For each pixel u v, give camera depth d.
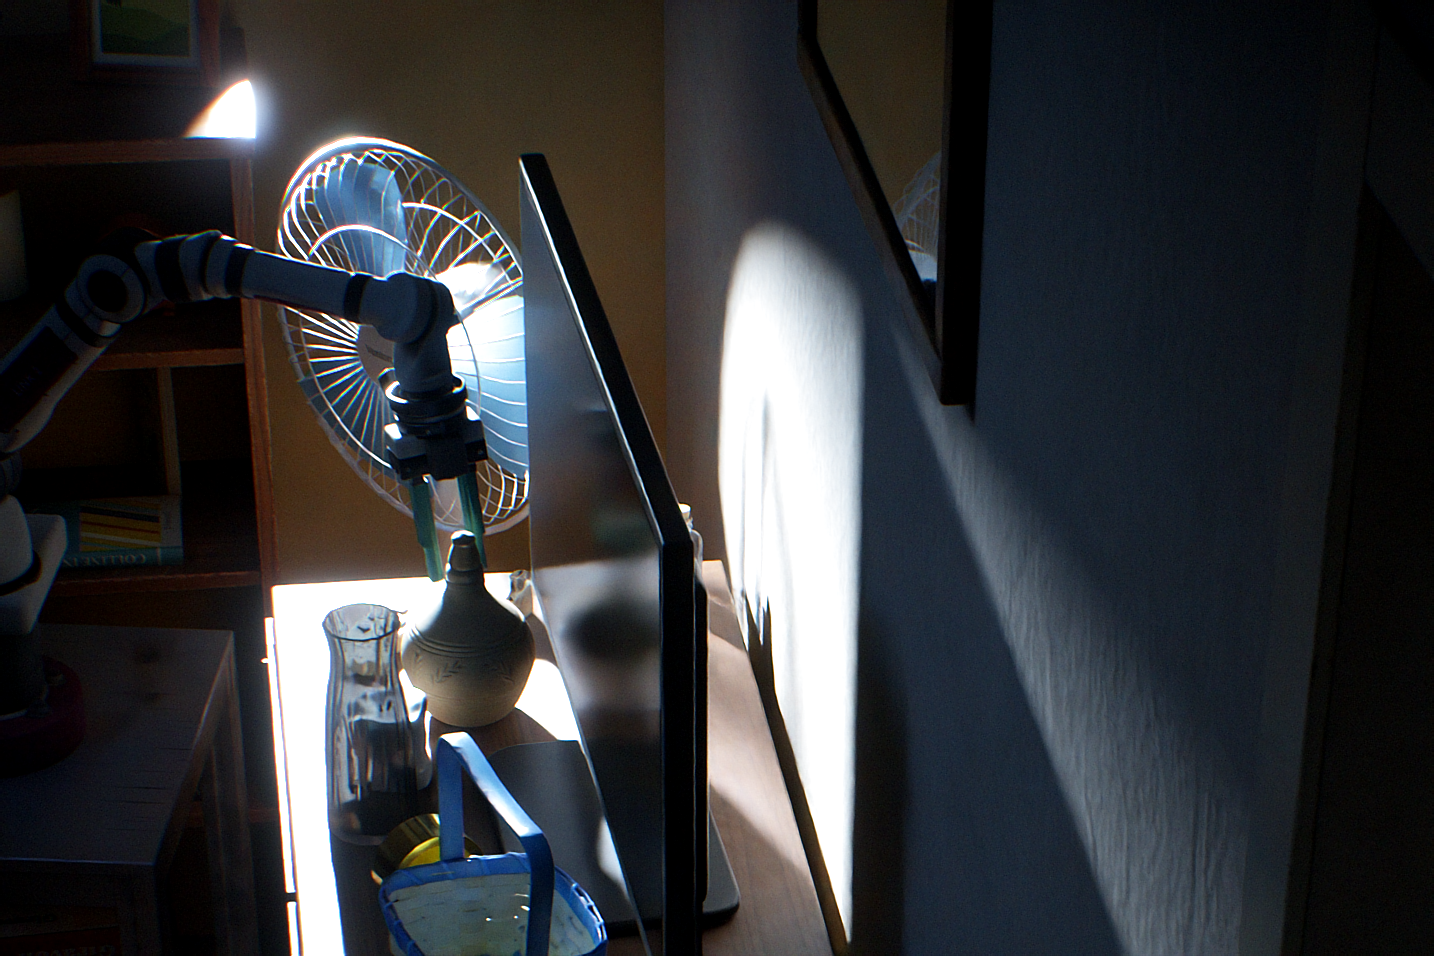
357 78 3.975
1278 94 1.696
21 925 4.226
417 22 3.953
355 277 3.240
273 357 4.137
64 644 3.810
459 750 2.945
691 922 2.895
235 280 3.260
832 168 2.962
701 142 3.766
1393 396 1.604
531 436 3.387
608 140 4.070
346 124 4.001
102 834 3.524
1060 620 2.245
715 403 3.815
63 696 3.640
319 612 3.576
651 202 4.120
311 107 3.983
